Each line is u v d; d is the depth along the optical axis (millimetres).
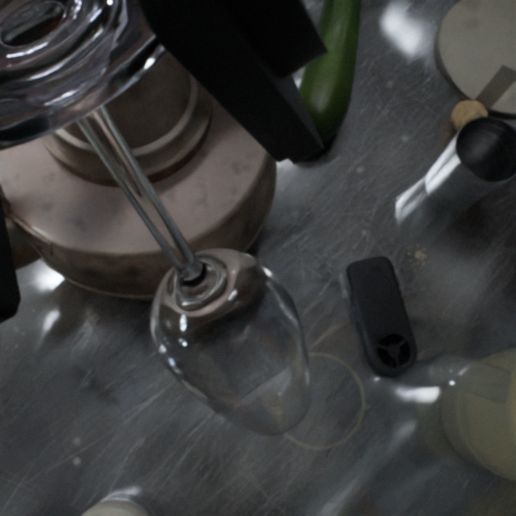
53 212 371
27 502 468
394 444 500
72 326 504
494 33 601
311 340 517
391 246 544
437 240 549
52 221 371
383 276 516
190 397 497
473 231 554
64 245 372
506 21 605
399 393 511
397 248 544
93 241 371
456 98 587
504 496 497
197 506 477
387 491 491
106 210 370
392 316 508
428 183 552
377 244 543
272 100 73
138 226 372
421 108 581
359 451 497
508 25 604
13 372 491
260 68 67
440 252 546
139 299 494
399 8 608
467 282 541
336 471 492
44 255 415
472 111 551
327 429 499
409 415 507
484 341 528
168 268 399
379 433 502
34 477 473
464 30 599
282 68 81
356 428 501
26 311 504
